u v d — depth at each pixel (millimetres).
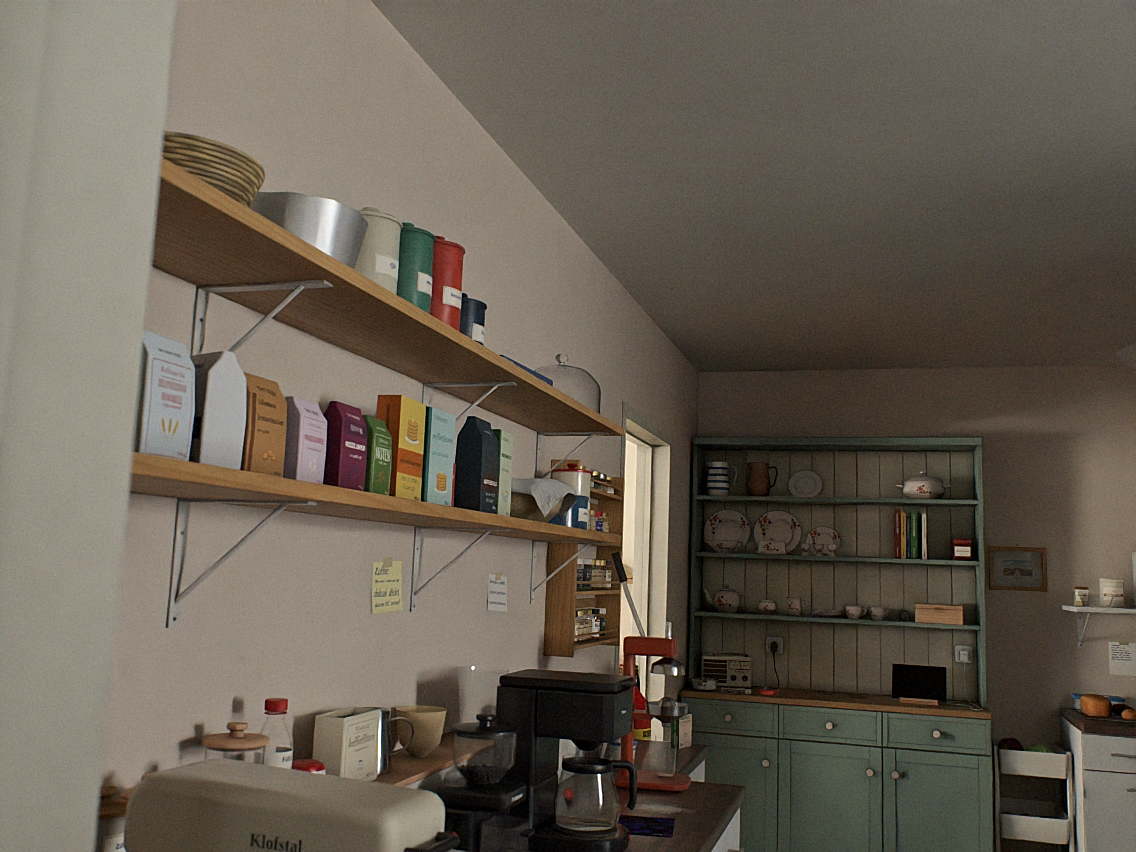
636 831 2277
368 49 2046
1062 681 4981
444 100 2401
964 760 4652
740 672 5252
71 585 429
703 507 5584
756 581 5441
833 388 5491
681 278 3911
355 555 1986
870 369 5451
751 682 5375
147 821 1061
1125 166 2720
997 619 5102
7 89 383
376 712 1851
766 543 5267
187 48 1512
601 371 3732
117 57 456
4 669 396
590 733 2062
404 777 1871
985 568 5151
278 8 1741
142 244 471
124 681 1380
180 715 1490
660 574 4828
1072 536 5060
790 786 4850
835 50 2180
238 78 1631
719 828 2373
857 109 2450
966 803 4628
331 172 1906
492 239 2693
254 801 1025
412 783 1897
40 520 413
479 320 2142
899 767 4728
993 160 2714
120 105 457
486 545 2642
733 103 2443
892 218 3176
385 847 972
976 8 2001
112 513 452
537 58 2264
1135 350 3015
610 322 3859
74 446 430
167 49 488
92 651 440
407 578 2203
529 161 2840
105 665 447
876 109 2446
